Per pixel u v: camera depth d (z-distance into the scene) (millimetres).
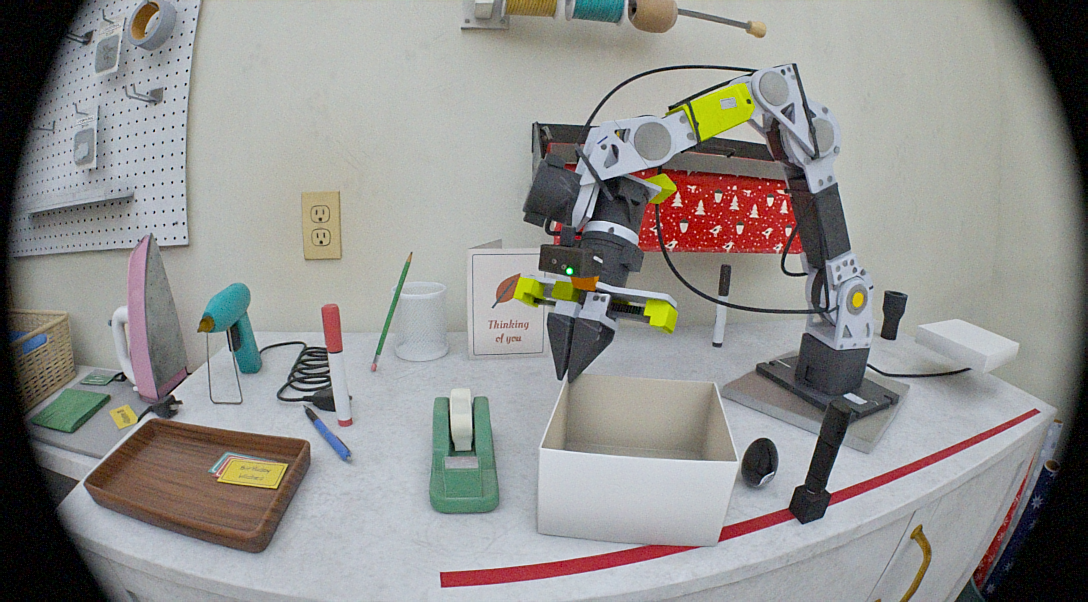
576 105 776
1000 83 916
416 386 597
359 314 798
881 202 919
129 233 661
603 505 327
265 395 528
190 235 710
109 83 581
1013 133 908
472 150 767
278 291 764
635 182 467
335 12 672
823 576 346
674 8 660
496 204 794
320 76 695
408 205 771
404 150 749
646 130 438
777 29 793
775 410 520
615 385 454
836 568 347
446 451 398
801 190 496
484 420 420
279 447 399
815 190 473
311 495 359
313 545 299
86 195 542
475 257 662
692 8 762
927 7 829
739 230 729
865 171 894
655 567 304
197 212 704
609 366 685
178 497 299
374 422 499
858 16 810
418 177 763
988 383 541
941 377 589
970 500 407
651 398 450
